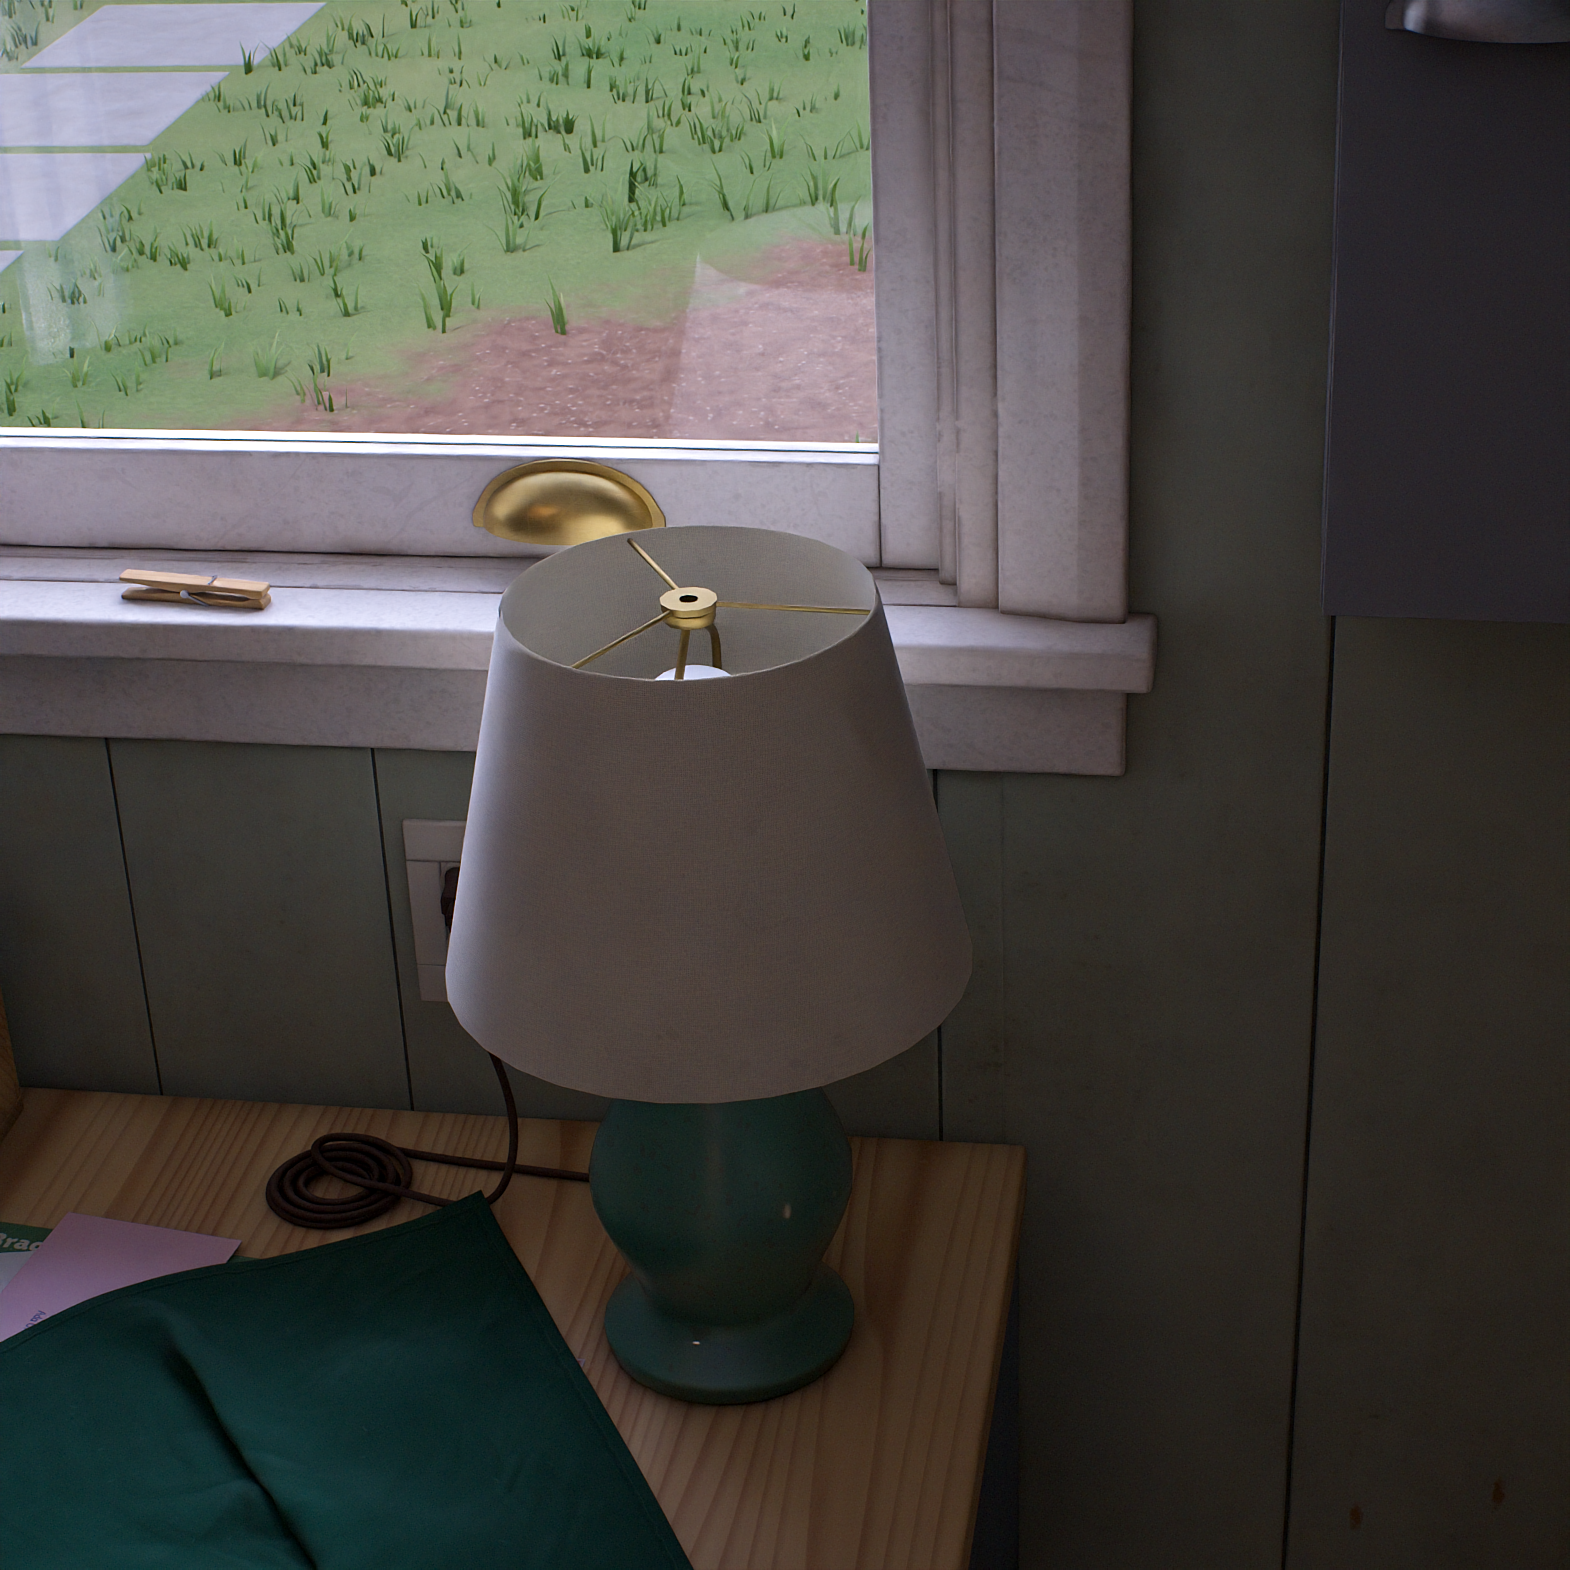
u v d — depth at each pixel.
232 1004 1.821
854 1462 1.526
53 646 1.668
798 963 1.399
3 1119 1.799
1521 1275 1.773
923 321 1.605
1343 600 1.483
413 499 1.696
